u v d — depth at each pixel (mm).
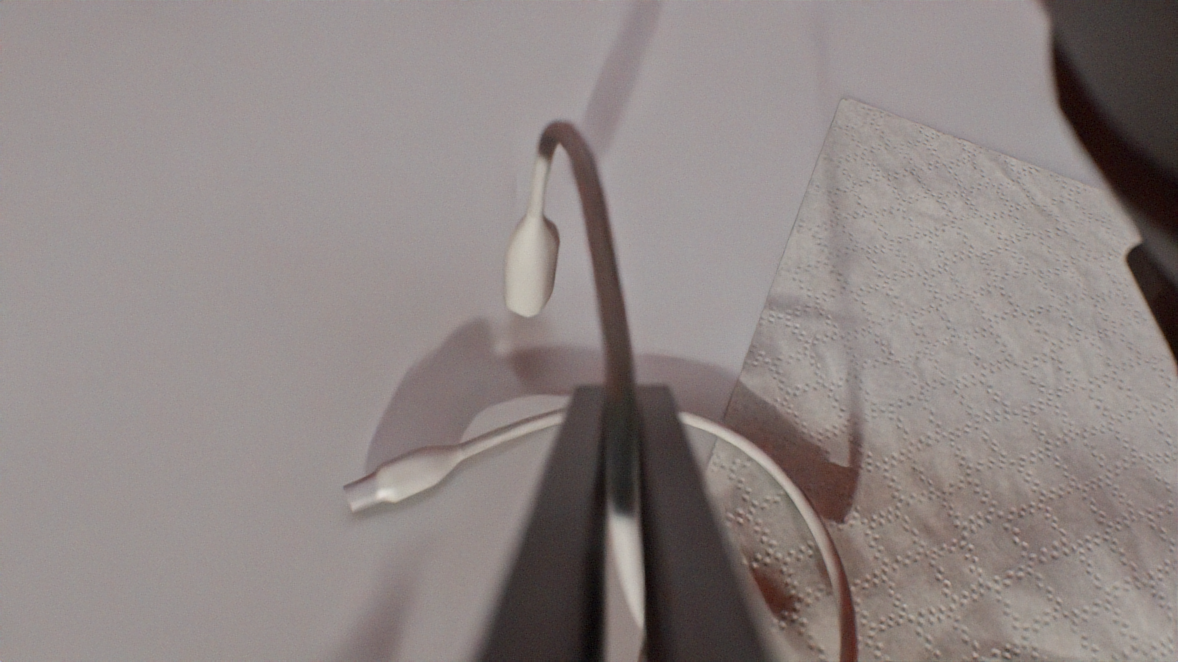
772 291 231
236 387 195
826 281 236
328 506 181
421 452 180
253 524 177
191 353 198
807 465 201
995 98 295
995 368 226
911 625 182
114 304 203
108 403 188
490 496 187
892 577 188
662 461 60
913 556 192
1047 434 216
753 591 182
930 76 297
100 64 248
